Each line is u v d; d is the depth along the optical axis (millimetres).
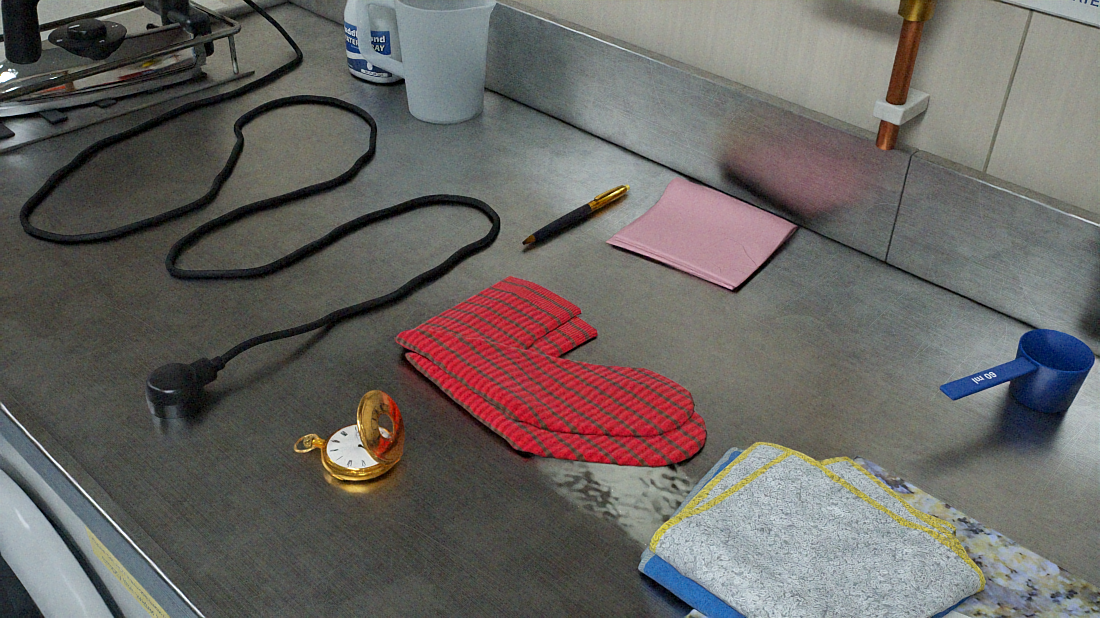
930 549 592
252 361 761
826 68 881
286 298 825
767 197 948
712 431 714
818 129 882
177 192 952
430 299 829
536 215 938
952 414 735
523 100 1119
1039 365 718
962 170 813
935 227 844
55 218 911
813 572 584
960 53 797
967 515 657
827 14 860
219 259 866
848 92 876
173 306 812
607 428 699
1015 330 818
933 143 842
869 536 607
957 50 797
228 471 671
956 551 594
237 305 815
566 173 1002
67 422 703
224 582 600
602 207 952
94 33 1077
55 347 767
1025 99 777
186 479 664
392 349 777
